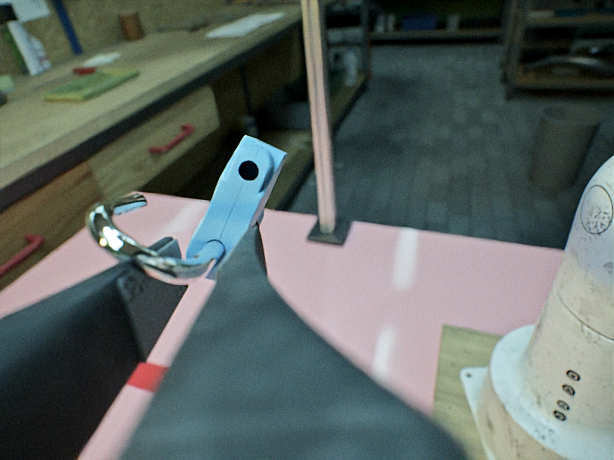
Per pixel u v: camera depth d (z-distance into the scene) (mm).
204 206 730
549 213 1835
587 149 1851
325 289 530
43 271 616
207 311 58
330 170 549
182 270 85
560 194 1950
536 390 288
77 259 633
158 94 962
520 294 492
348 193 2135
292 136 2409
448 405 375
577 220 225
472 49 4340
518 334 345
